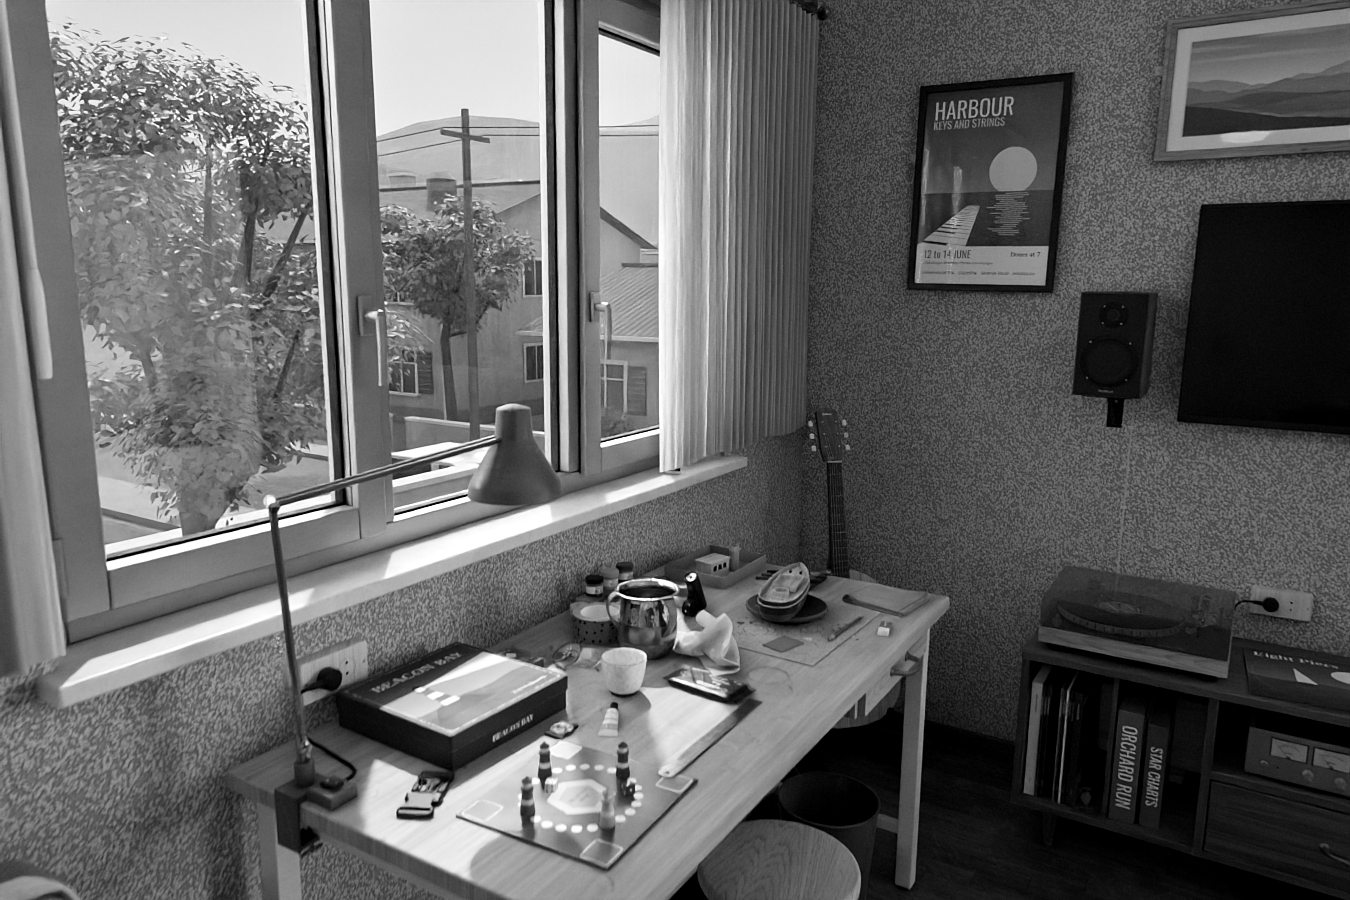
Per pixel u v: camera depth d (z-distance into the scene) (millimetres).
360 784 1400
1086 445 2737
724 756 1489
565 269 2160
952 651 3043
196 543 1460
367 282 1657
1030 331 2771
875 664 1849
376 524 1731
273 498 1294
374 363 1689
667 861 1222
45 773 1237
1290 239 2350
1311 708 2140
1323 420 2370
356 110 1602
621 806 1340
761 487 2968
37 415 1245
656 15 2353
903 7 2824
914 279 2907
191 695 1398
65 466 1269
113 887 1331
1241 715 2558
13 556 1119
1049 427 2783
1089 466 2741
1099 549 2762
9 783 1202
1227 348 2453
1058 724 2466
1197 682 2268
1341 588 2468
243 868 1505
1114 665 2361
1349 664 2389
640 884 1176
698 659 1864
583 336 2208
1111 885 2388
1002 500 2886
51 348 1240
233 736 1464
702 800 1364
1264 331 2406
